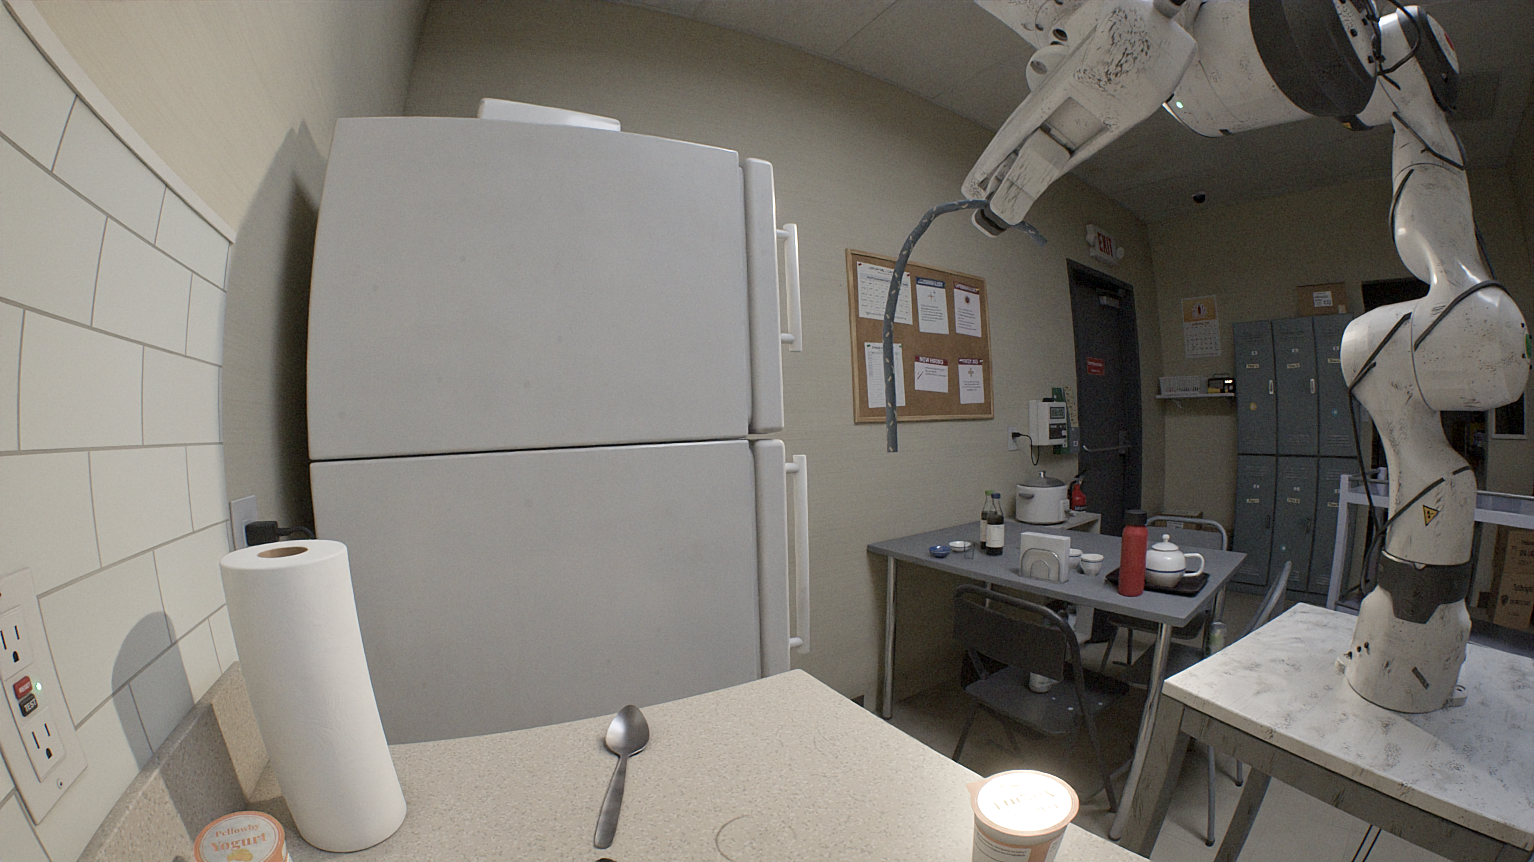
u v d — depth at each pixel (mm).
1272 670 379
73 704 117
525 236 639
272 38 339
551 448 697
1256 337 2480
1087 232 2863
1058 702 1200
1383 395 284
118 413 208
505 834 323
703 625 766
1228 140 1967
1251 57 175
